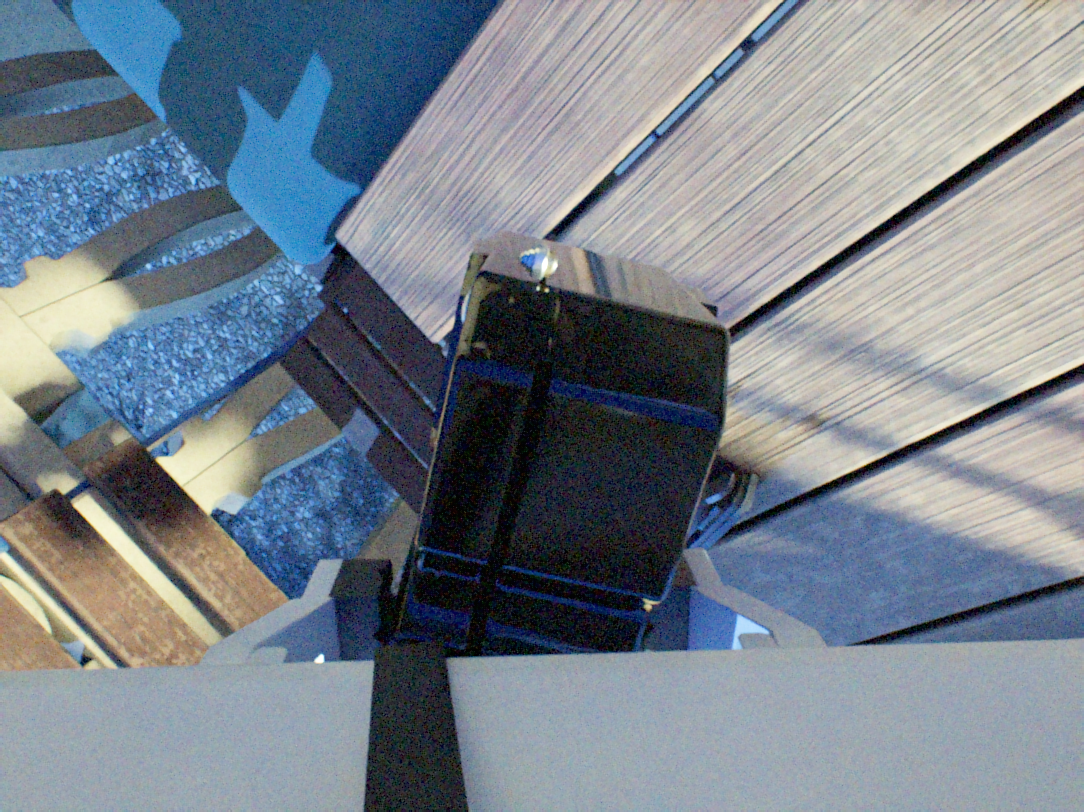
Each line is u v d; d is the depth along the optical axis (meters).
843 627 0.332
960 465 0.274
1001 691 0.100
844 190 0.248
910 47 0.221
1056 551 0.273
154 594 0.663
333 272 0.974
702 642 0.143
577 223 0.297
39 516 0.637
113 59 0.896
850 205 0.249
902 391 0.270
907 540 0.297
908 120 0.230
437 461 0.122
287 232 0.901
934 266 0.246
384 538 0.985
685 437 0.119
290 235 0.902
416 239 0.336
